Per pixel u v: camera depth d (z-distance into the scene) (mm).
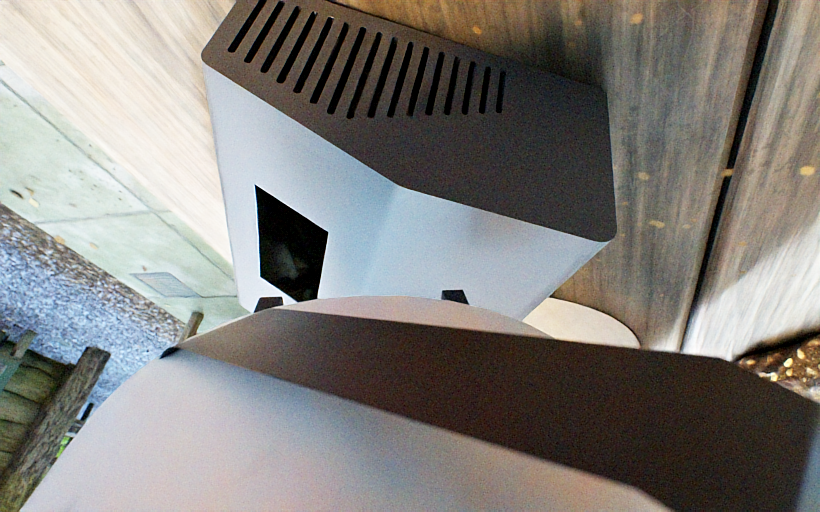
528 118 110
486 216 94
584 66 121
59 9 130
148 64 141
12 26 137
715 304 202
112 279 2401
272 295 166
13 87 1371
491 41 119
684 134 133
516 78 116
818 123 124
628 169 147
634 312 217
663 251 178
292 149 100
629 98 126
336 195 104
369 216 103
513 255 104
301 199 112
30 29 137
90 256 2214
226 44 99
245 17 105
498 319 63
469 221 96
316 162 99
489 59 118
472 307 65
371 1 115
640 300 208
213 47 98
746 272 181
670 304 207
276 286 159
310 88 98
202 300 2439
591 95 120
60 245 2172
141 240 2011
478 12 113
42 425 3166
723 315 208
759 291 190
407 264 114
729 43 110
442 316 59
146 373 56
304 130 94
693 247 173
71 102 160
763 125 127
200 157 173
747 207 153
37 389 3810
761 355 223
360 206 102
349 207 104
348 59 107
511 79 116
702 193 150
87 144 1535
